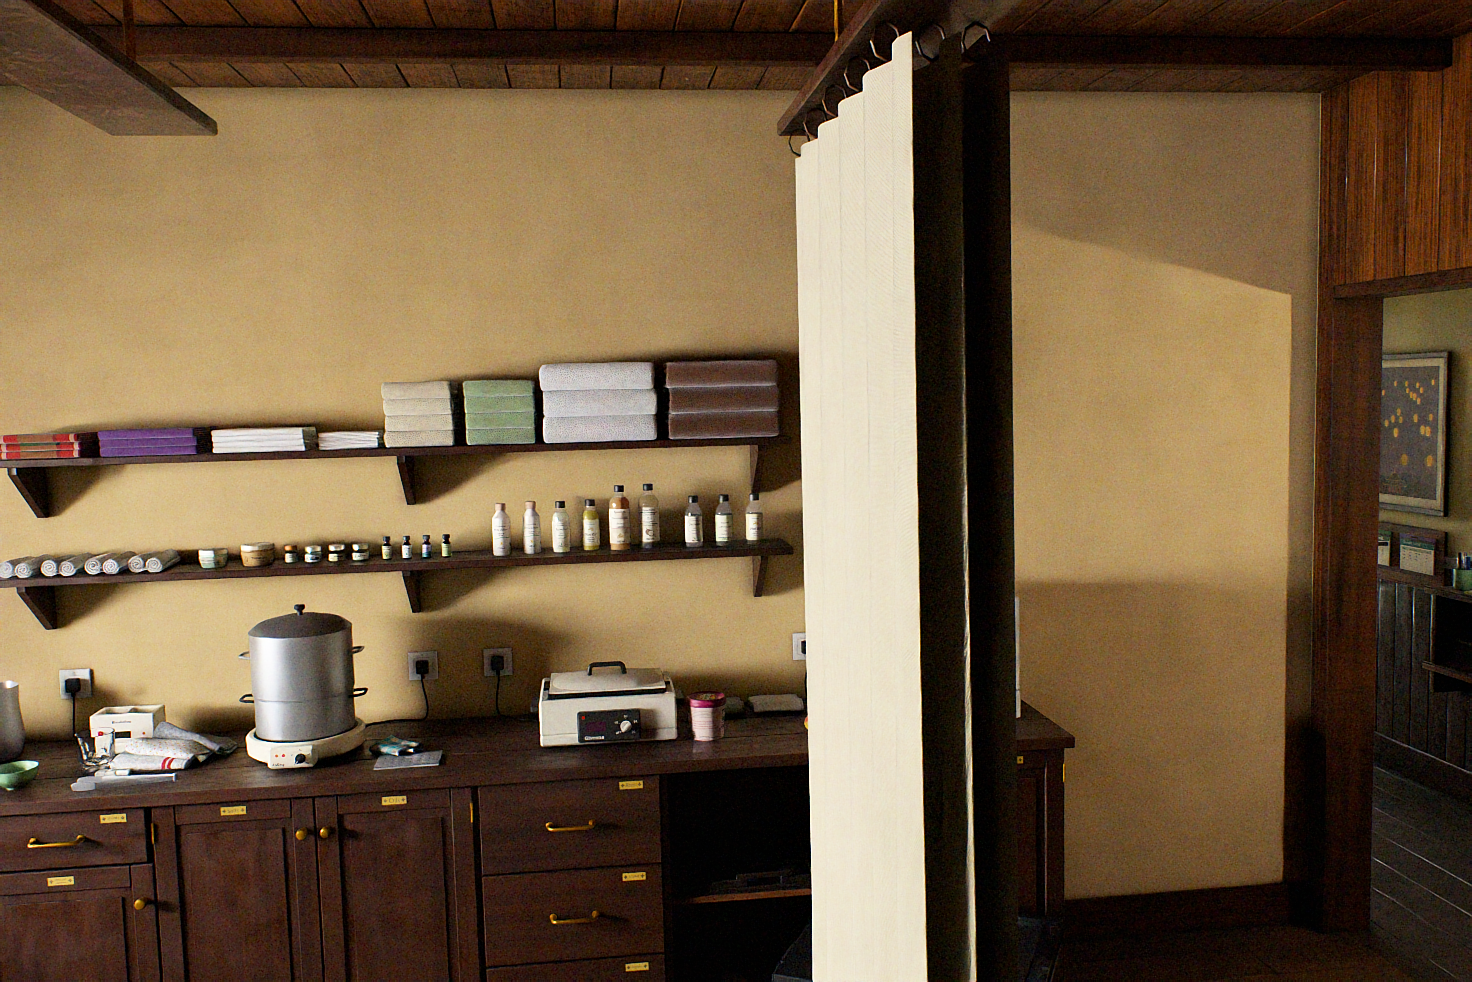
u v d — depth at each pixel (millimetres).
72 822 2931
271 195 3388
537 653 3588
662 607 3623
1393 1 2835
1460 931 3870
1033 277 3680
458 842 3052
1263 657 3879
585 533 3447
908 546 1244
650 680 3296
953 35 1199
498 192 3464
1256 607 3861
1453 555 5041
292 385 3438
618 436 3331
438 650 3551
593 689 3239
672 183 3523
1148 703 3843
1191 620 3837
